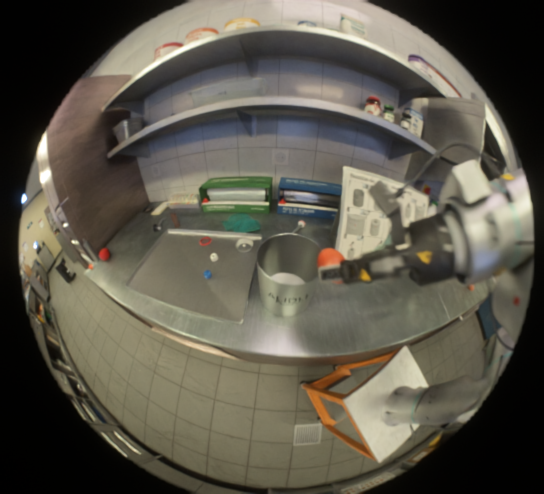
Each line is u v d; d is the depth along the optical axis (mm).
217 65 298
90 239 361
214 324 306
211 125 541
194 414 475
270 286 258
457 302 281
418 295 351
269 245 332
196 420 438
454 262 65
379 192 137
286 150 626
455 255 63
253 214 680
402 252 106
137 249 474
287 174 718
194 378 715
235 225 583
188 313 317
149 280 370
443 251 73
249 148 633
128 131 340
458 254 63
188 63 214
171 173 716
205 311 327
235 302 355
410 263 100
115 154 391
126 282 345
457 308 261
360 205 419
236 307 345
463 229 56
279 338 294
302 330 308
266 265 367
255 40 160
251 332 301
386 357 387
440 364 526
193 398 583
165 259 445
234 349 269
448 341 672
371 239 443
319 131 547
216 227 597
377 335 280
